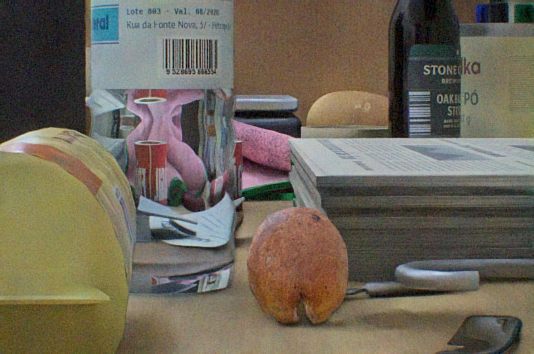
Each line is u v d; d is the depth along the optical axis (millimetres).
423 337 485
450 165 687
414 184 619
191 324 511
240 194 948
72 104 1251
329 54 1871
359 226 621
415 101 1243
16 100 1187
